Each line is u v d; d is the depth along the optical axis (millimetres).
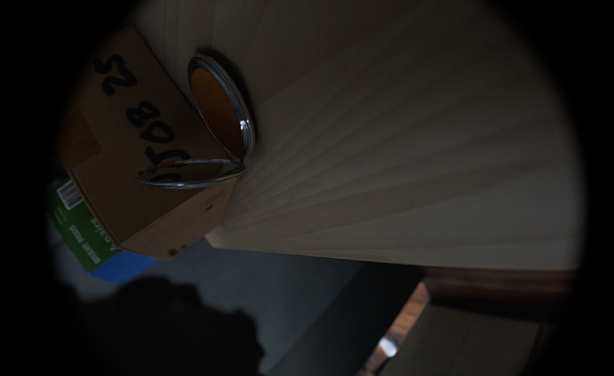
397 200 107
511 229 76
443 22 56
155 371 60
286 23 91
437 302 1632
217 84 138
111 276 618
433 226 100
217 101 151
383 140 93
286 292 1107
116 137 180
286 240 247
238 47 120
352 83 88
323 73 94
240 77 135
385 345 2700
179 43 163
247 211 286
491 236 83
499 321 1164
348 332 1240
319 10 78
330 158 122
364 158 106
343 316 1240
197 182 133
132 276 730
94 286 745
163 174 151
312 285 1178
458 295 1437
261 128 152
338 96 96
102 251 235
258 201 237
